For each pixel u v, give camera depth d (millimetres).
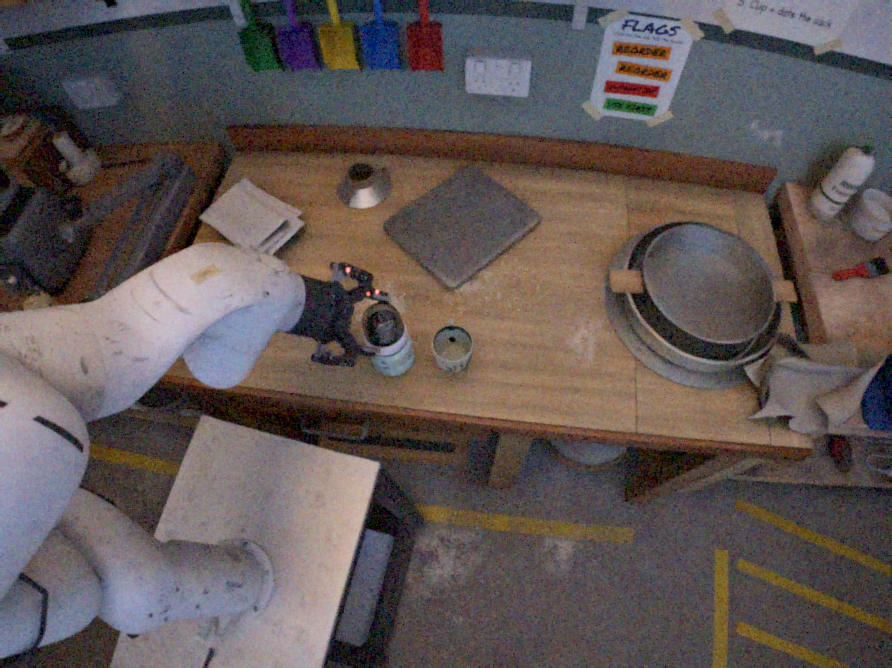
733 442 744
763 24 659
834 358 736
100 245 956
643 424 764
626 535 1477
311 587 673
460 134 969
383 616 1275
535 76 839
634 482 1549
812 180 919
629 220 943
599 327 843
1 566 190
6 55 857
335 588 672
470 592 1427
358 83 903
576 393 792
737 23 670
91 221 754
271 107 976
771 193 979
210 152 1058
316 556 693
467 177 988
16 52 851
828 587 1348
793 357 732
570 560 1454
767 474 1297
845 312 791
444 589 1434
